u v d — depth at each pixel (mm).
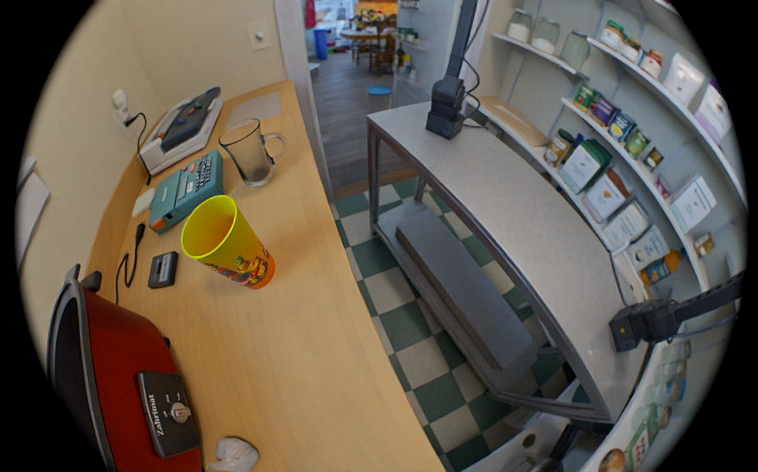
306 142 448
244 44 510
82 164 145
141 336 140
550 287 374
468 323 868
